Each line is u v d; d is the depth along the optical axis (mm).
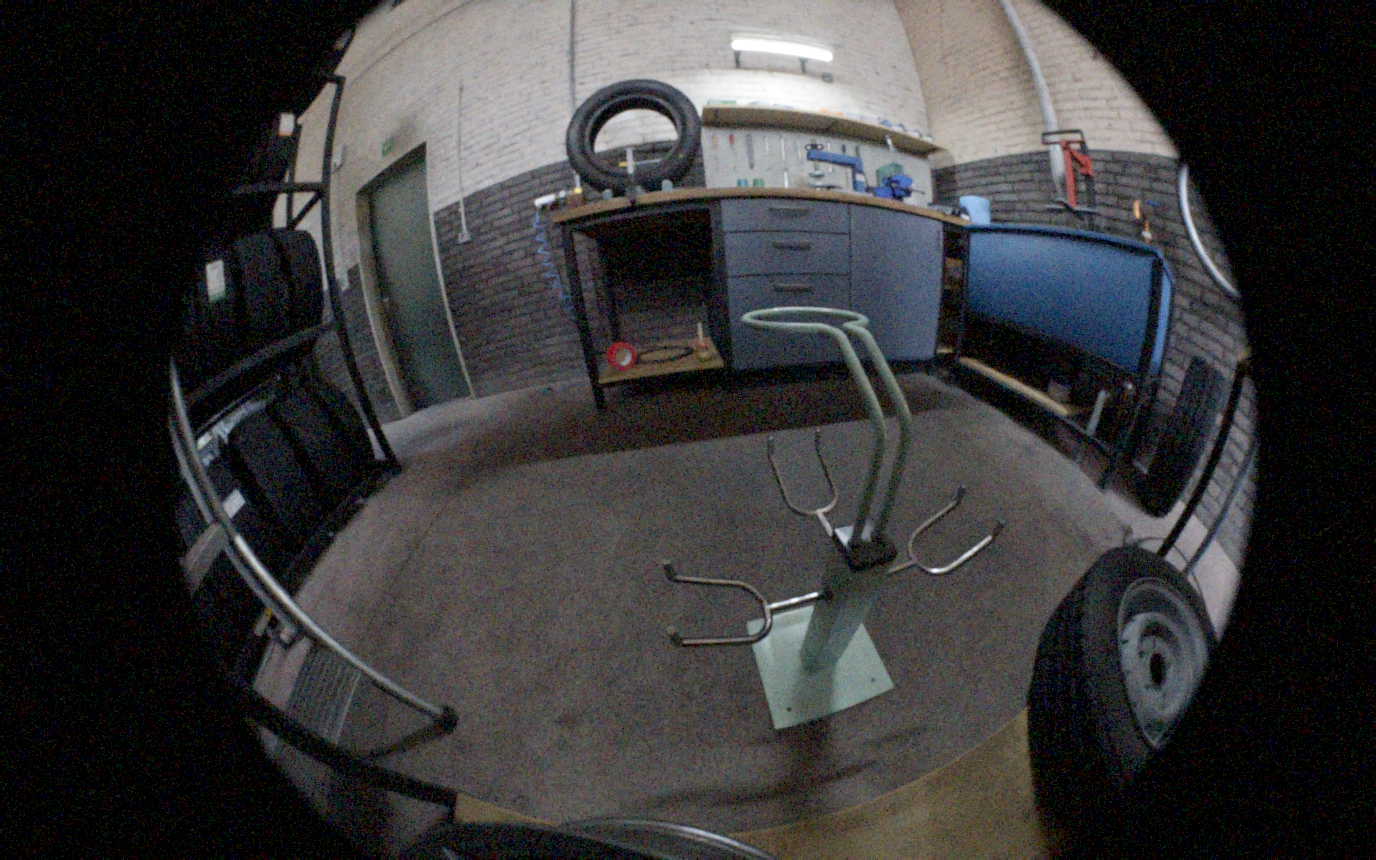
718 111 1110
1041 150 543
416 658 367
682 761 290
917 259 1150
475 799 156
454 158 1062
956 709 271
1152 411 430
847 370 1475
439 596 521
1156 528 279
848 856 114
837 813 175
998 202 1029
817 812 200
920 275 1190
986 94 606
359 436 795
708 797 239
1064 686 140
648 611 529
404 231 1305
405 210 1221
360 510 802
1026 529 524
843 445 967
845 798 209
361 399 843
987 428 955
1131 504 408
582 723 334
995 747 168
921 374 1512
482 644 436
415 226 1318
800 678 387
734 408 1289
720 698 377
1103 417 683
